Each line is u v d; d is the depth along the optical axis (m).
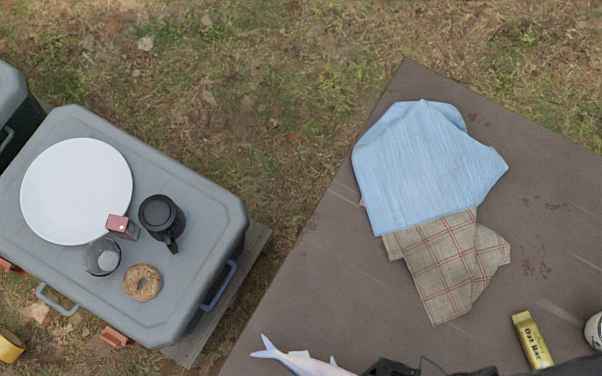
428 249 1.041
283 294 1.034
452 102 1.141
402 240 1.058
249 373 0.996
